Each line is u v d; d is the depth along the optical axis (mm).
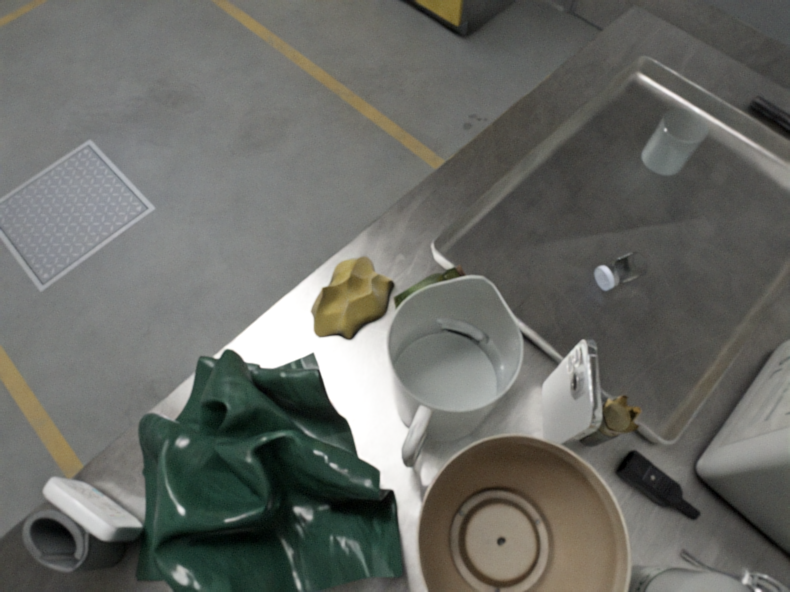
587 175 649
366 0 2166
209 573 410
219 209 1718
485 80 1958
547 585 442
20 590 459
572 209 627
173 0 2186
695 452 507
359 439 516
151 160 1811
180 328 1538
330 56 2022
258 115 1894
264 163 1798
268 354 555
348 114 1891
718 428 516
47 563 409
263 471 429
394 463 506
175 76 1987
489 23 2097
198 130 1867
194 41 2072
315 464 439
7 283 1608
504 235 612
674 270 590
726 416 521
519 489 479
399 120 1876
